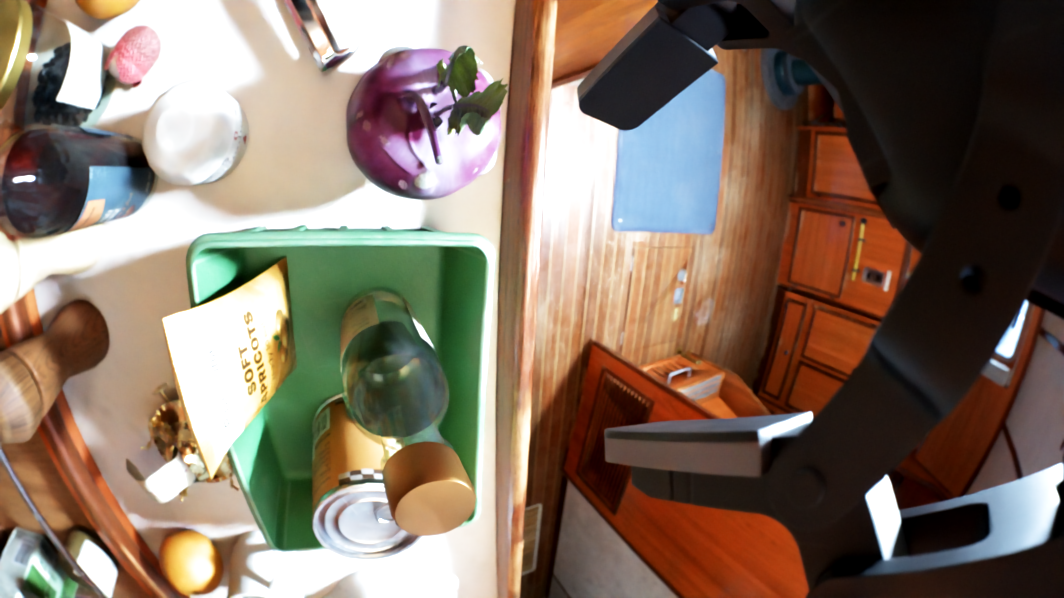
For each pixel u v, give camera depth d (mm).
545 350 1496
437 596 337
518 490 340
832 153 1841
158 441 175
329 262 240
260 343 169
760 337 2425
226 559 238
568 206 1367
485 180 284
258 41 172
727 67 1588
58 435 107
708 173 1689
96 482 144
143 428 183
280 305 199
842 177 1810
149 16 117
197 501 217
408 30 221
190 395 114
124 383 170
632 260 1592
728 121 1681
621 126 106
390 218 257
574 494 1685
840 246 1872
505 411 327
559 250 1400
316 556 291
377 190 247
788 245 2230
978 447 1005
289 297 229
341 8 192
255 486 184
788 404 2247
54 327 104
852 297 1830
